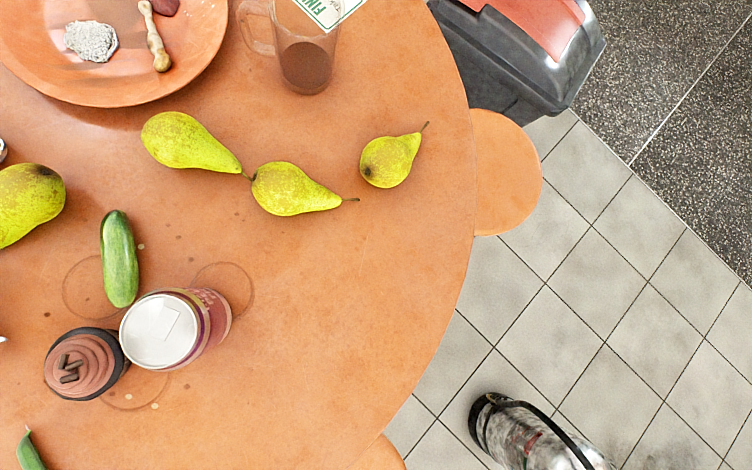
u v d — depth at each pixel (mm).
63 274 365
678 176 1425
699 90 1509
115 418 353
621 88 1447
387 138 389
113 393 356
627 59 1474
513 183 803
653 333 1301
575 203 1333
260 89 428
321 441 379
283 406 379
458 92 469
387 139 387
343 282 408
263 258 398
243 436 368
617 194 1367
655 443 1238
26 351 350
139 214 385
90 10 404
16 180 319
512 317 1226
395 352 405
